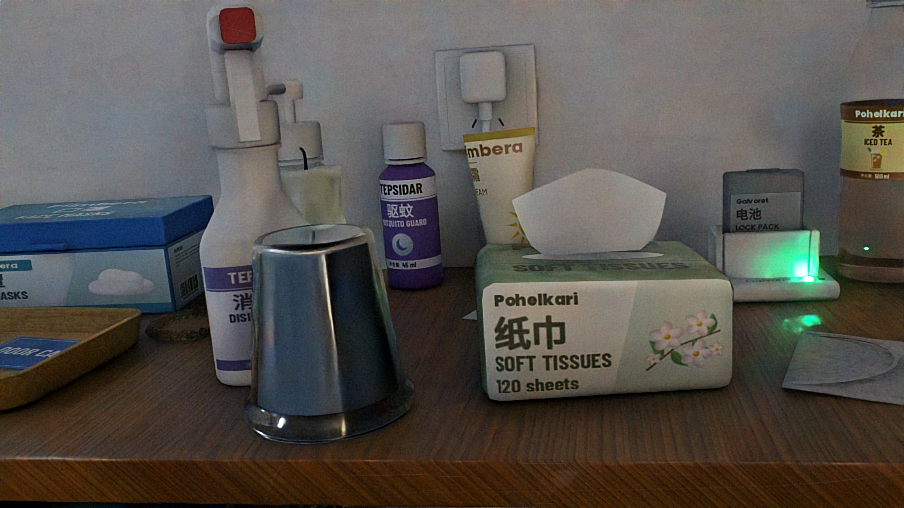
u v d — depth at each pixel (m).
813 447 0.365
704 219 0.703
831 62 0.661
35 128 0.769
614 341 0.420
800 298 0.564
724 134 0.685
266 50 0.722
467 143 0.635
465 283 0.672
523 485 0.374
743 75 0.672
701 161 0.693
